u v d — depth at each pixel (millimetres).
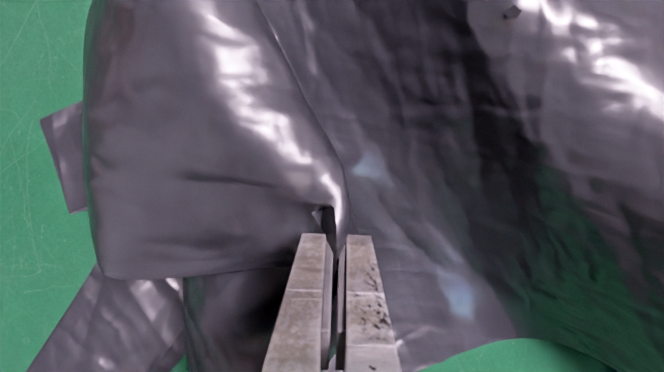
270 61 128
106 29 136
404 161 180
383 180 187
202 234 148
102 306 231
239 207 141
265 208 140
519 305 213
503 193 168
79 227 236
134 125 136
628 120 126
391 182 187
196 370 173
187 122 129
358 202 195
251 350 156
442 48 147
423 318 227
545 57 131
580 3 126
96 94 143
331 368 228
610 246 147
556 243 166
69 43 241
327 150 133
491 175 165
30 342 233
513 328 223
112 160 144
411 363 229
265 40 128
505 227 181
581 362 230
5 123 239
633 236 138
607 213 140
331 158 132
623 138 127
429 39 149
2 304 234
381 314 109
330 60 171
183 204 144
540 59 131
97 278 232
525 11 129
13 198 237
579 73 128
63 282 235
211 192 139
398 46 157
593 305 175
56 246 236
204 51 123
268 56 128
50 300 234
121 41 132
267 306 165
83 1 242
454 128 160
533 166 148
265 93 126
